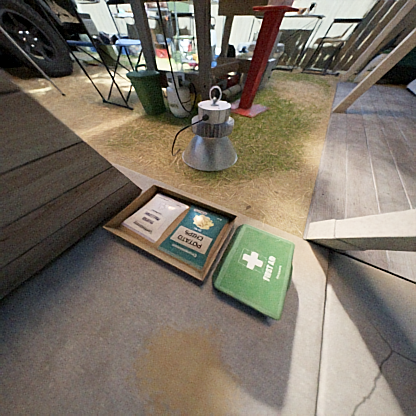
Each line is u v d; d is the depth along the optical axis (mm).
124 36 3404
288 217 527
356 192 602
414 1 1302
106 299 355
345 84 1897
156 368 283
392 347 308
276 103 1353
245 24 2480
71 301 351
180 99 937
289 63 2674
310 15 1826
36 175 248
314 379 278
